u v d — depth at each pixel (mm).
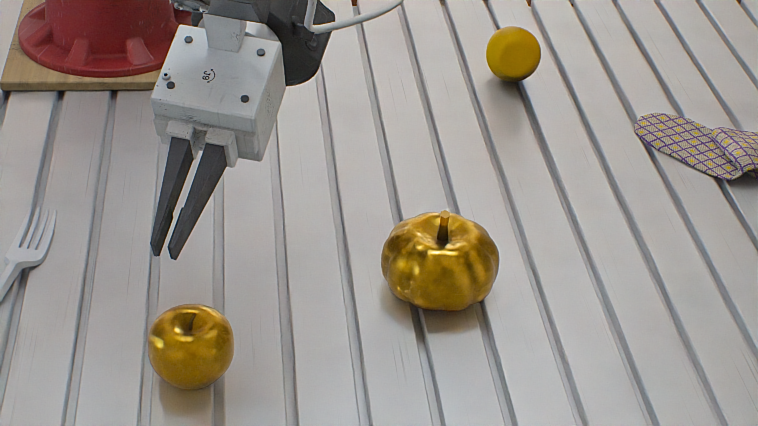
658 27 1545
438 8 1554
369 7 1545
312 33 898
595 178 1255
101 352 1004
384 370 1005
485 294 1057
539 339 1047
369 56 1442
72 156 1234
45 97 1324
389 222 1173
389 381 995
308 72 937
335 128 1306
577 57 1467
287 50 915
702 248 1176
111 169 1220
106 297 1060
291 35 899
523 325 1061
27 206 1161
